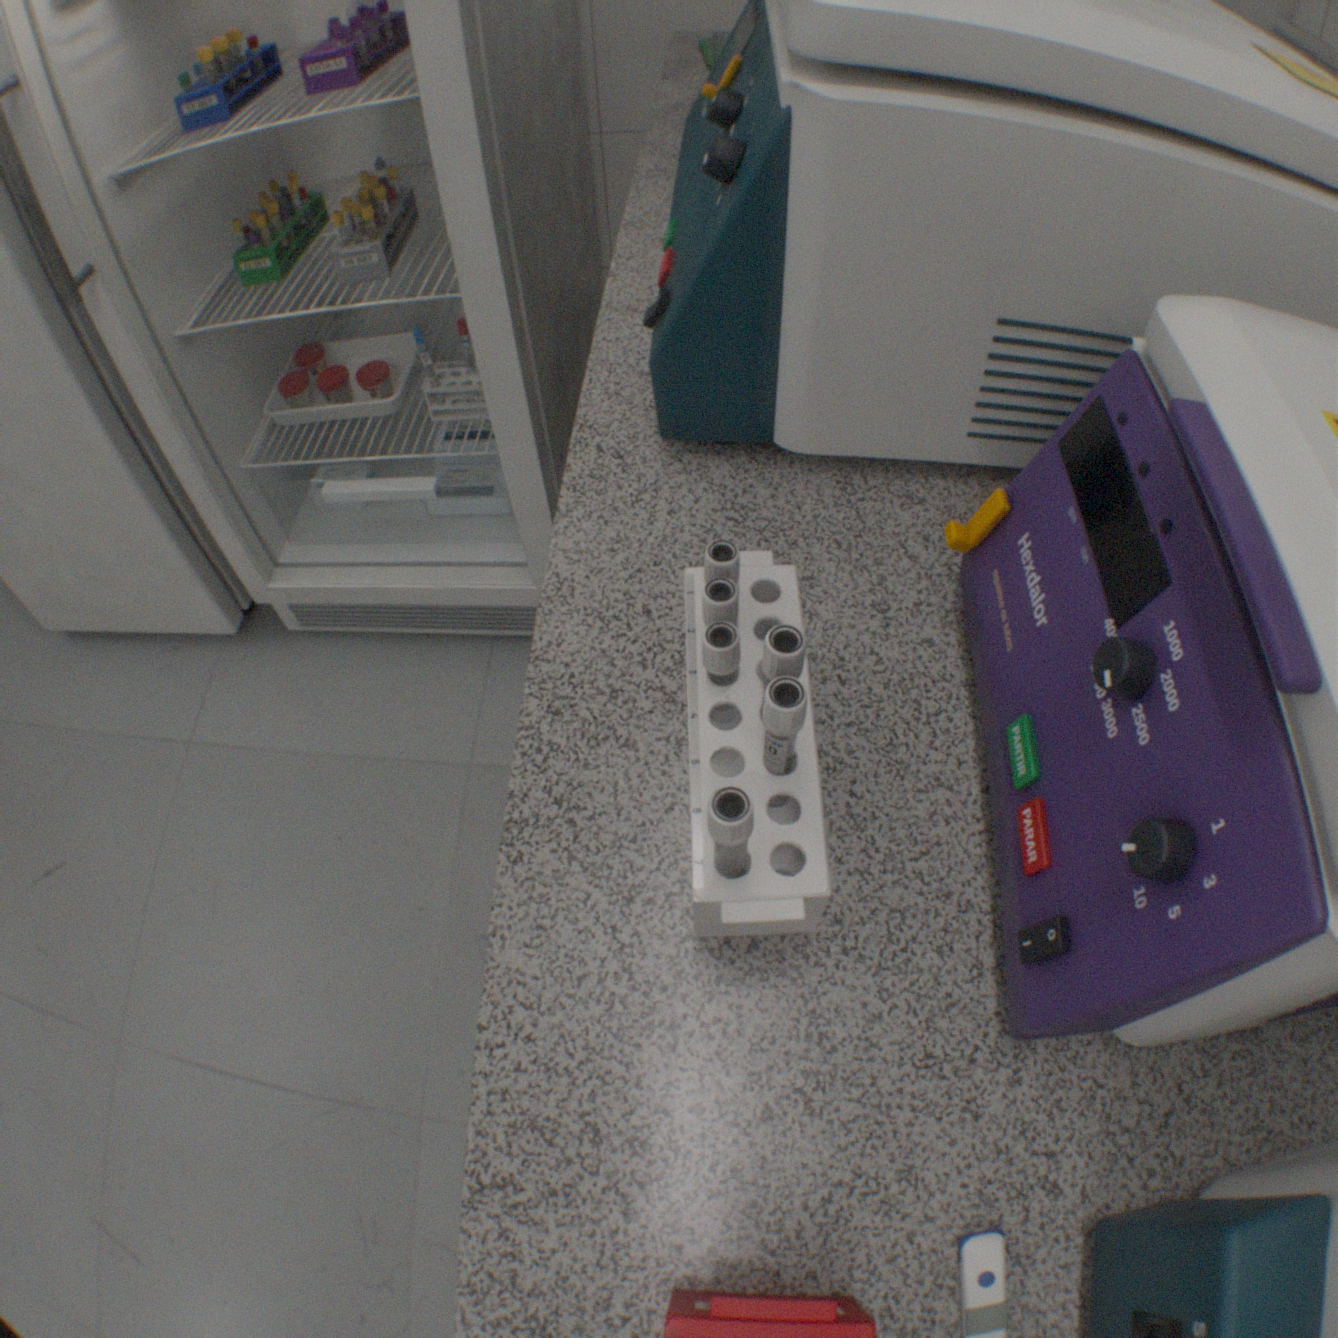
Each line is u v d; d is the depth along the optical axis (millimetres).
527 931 363
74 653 1547
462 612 1454
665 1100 321
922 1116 313
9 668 1529
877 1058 329
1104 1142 297
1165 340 279
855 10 271
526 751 413
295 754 1414
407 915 1256
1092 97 287
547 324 1088
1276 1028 315
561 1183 300
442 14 583
